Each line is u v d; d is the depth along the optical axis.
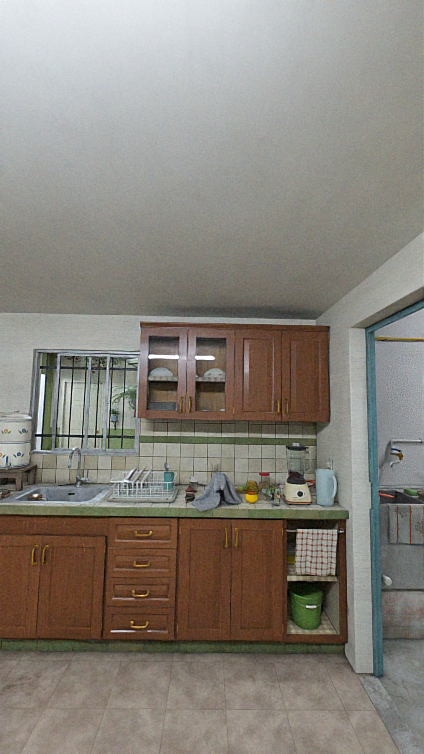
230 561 1.991
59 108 0.826
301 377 2.350
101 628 1.944
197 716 1.593
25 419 2.411
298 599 2.090
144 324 2.355
